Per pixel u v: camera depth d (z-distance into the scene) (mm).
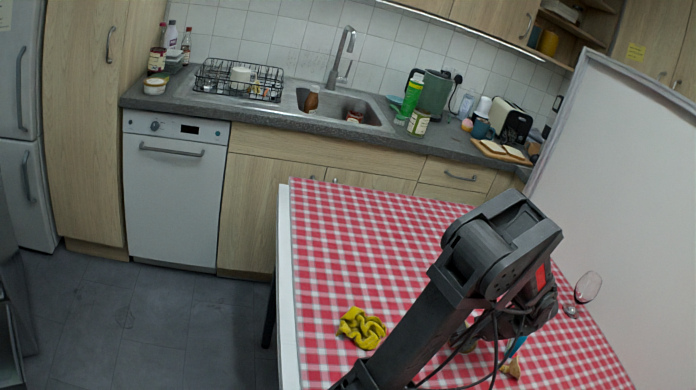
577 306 1017
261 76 1809
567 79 2147
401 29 1891
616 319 889
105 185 1436
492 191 1815
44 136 1247
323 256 943
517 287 405
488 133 2038
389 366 463
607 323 919
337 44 1883
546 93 2226
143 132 1354
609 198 1006
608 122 1032
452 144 1682
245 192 1587
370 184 1673
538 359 797
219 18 1695
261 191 1598
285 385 613
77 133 1287
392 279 936
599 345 876
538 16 1926
